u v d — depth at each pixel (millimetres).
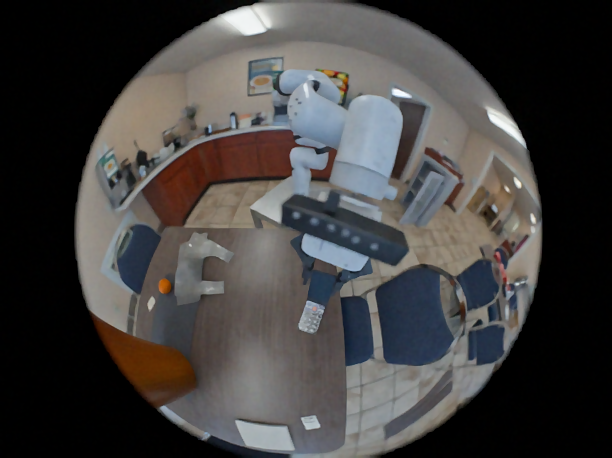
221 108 1330
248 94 1245
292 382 202
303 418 111
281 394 171
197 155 1406
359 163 125
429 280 315
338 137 168
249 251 448
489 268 321
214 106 1254
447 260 1318
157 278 305
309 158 532
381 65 751
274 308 339
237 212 1609
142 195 811
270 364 232
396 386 454
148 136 570
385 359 355
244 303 336
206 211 1595
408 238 1535
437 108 1024
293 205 117
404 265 1273
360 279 1171
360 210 154
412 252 1390
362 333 506
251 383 182
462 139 1260
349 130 123
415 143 1925
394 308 430
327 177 2072
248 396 148
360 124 110
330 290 248
